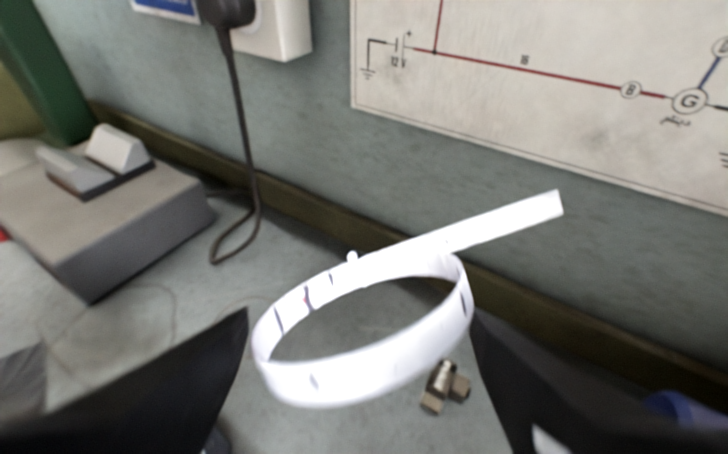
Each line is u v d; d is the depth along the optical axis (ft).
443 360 1.047
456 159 1.023
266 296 1.280
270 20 0.926
